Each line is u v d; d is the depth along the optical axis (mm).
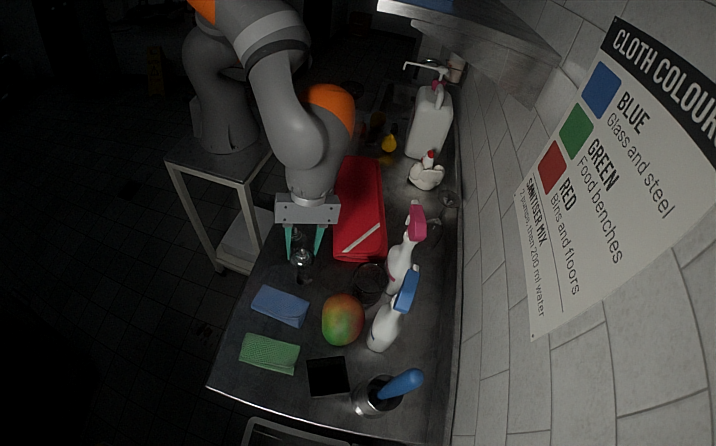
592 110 301
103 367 1162
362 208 879
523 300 412
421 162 1003
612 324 220
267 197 2075
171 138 2351
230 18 398
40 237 1507
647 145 202
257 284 725
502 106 674
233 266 1494
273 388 578
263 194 2087
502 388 386
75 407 880
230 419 1191
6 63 2044
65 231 1598
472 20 392
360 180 953
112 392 1098
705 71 122
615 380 190
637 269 198
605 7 264
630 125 228
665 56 165
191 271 1642
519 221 472
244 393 559
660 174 183
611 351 209
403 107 1685
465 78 1160
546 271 357
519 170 527
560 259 331
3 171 1790
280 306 679
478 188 756
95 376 1114
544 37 464
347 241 801
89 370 1027
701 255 132
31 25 2122
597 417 191
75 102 2656
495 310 496
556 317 307
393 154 1107
